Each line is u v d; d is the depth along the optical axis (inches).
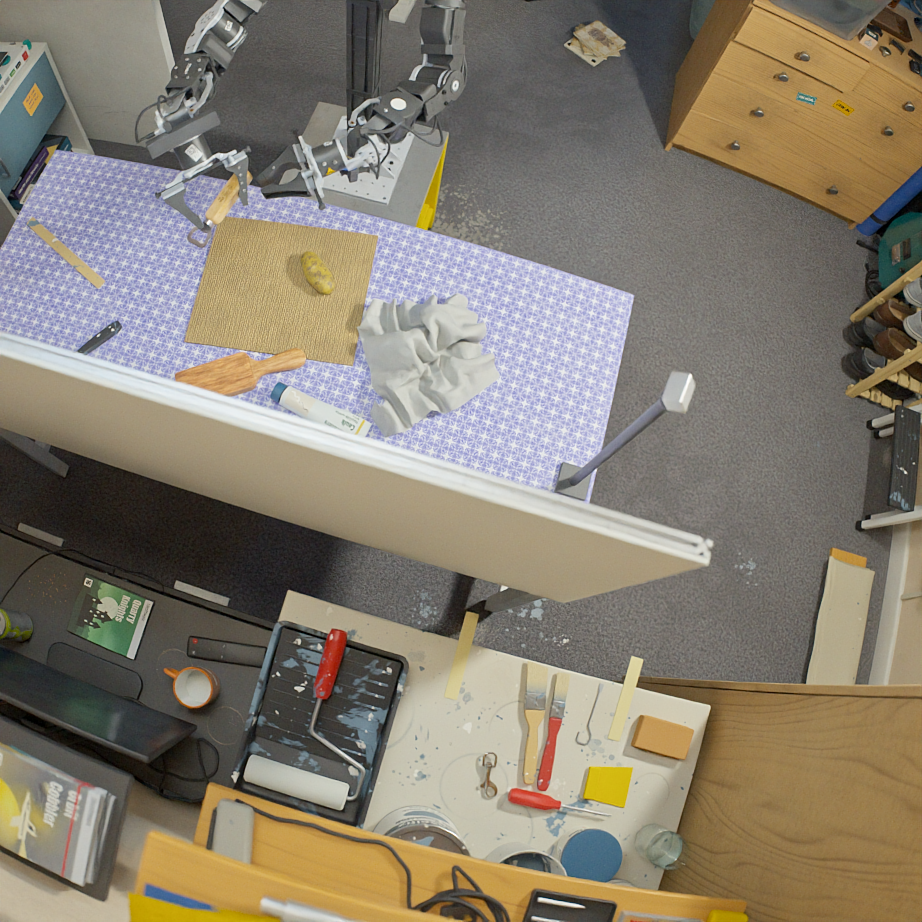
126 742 43.14
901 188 87.01
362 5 49.20
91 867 31.70
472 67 98.72
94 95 80.27
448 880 36.45
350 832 36.59
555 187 95.06
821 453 90.43
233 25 45.25
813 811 37.08
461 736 51.87
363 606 81.07
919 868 26.15
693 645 83.45
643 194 96.28
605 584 41.69
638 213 95.46
